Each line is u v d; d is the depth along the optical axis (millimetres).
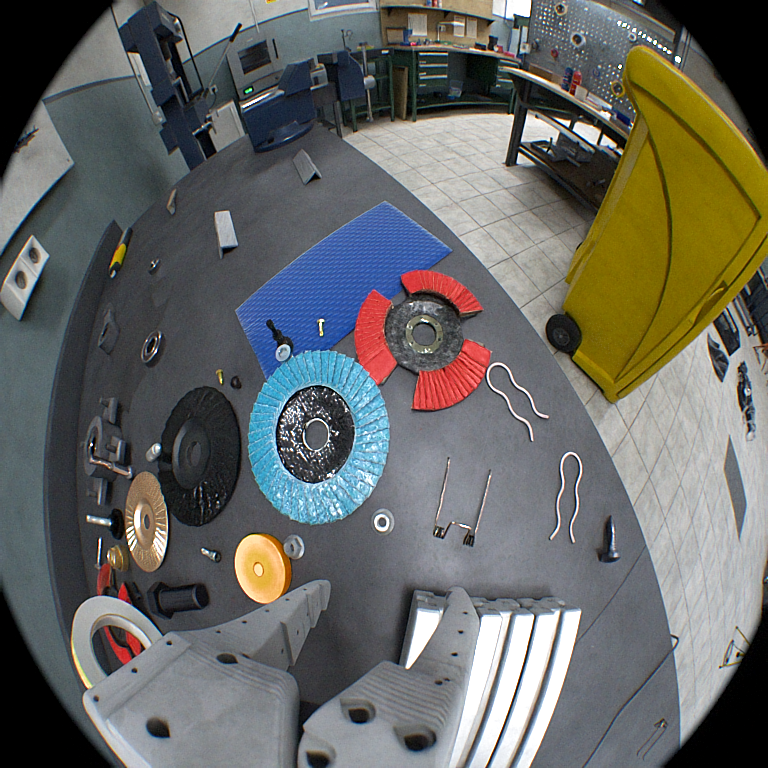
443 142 2127
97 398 247
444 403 203
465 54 2162
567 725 87
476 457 193
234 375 234
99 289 353
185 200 431
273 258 290
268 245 301
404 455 198
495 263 1437
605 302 830
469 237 1528
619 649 107
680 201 316
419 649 114
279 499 180
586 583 143
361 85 432
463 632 56
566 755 67
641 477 907
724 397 920
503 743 76
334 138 426
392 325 231
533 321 1276
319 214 315
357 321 232
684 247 383
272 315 253
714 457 795
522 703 89
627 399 1069
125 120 428
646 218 475
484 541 170
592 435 188
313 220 311
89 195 298
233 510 188
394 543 175
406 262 265
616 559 131
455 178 1819
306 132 458
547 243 1505
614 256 677
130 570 158
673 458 894
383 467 188
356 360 230
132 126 501
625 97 588
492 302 243
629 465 943
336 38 1574
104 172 358
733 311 1253
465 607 68
